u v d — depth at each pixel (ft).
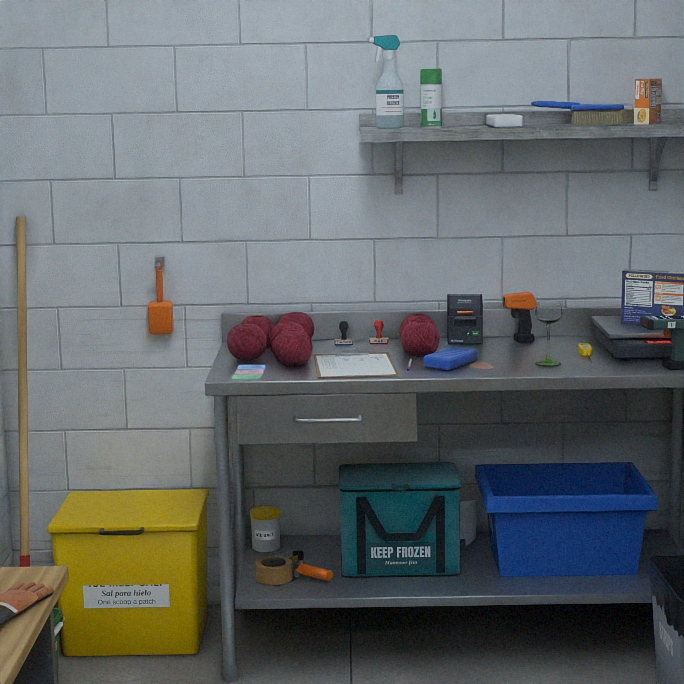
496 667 13.339
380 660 13.542
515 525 13.287
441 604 12.994
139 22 13.824
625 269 13.657
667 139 14.052
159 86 13.947
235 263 14.298
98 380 14.539
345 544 13.456
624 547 13.358
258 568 13.347
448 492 13.331
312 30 13.840
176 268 14.308
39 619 10.943
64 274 14.319
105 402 14.585
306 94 13.963
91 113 13.999
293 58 13.893
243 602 12.989
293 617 14.648
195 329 14.433
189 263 14.298
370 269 14.311
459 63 13.904
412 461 14.712
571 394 14.570
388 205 14.182
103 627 13.679
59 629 13.118
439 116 13.514
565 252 14.277
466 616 14.595
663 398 14.579
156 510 13.841
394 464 14.022
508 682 13.008
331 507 14.812
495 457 14.704
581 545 13.350
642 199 14.171
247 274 14.320
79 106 13.985
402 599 12.984
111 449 14.685
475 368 12.891
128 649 13.732
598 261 14.295
